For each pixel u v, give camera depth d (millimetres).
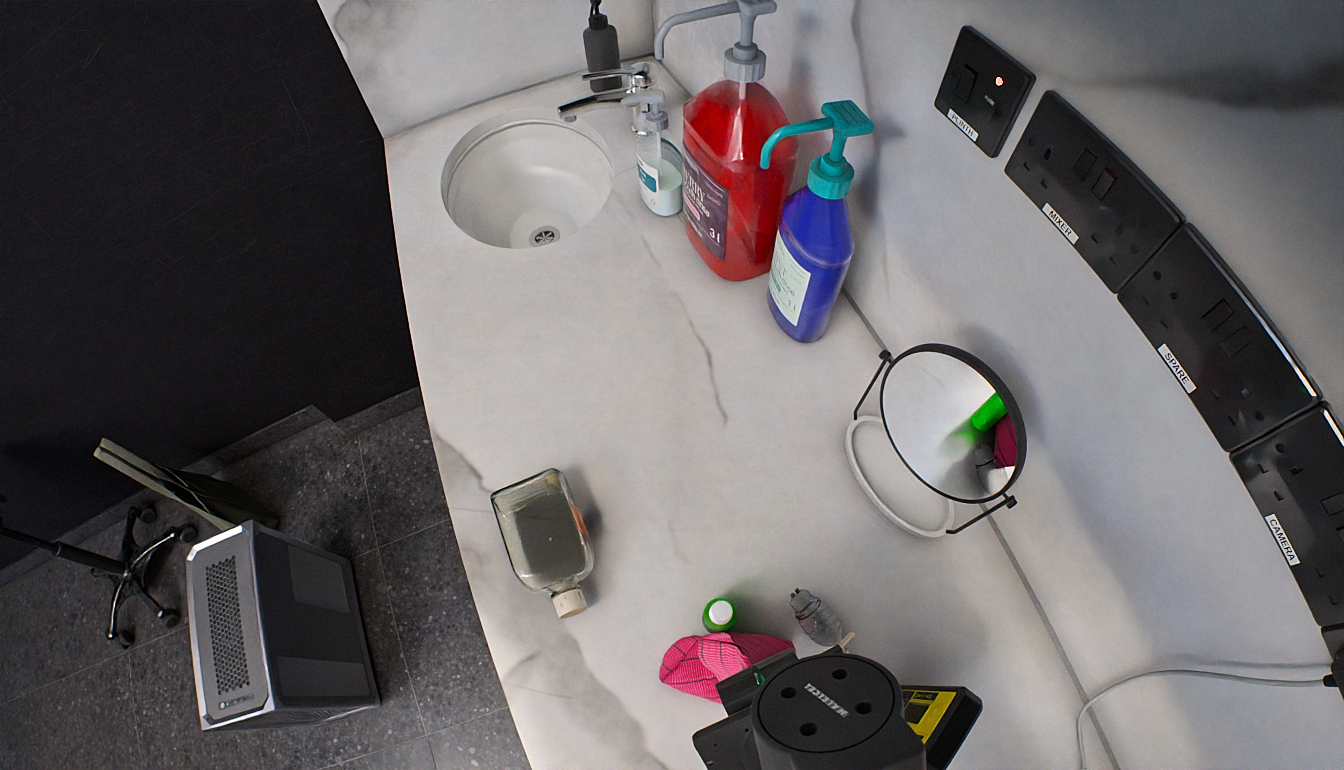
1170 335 306
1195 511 333
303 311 1215
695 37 827
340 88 816
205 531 1578
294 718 1139
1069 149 325
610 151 889
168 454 1482
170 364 1217
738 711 301
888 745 164
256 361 1389
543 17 870
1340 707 223
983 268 480
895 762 157
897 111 492
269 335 1217
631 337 723
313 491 1642
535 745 521
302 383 1420
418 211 842
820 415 674
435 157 904
